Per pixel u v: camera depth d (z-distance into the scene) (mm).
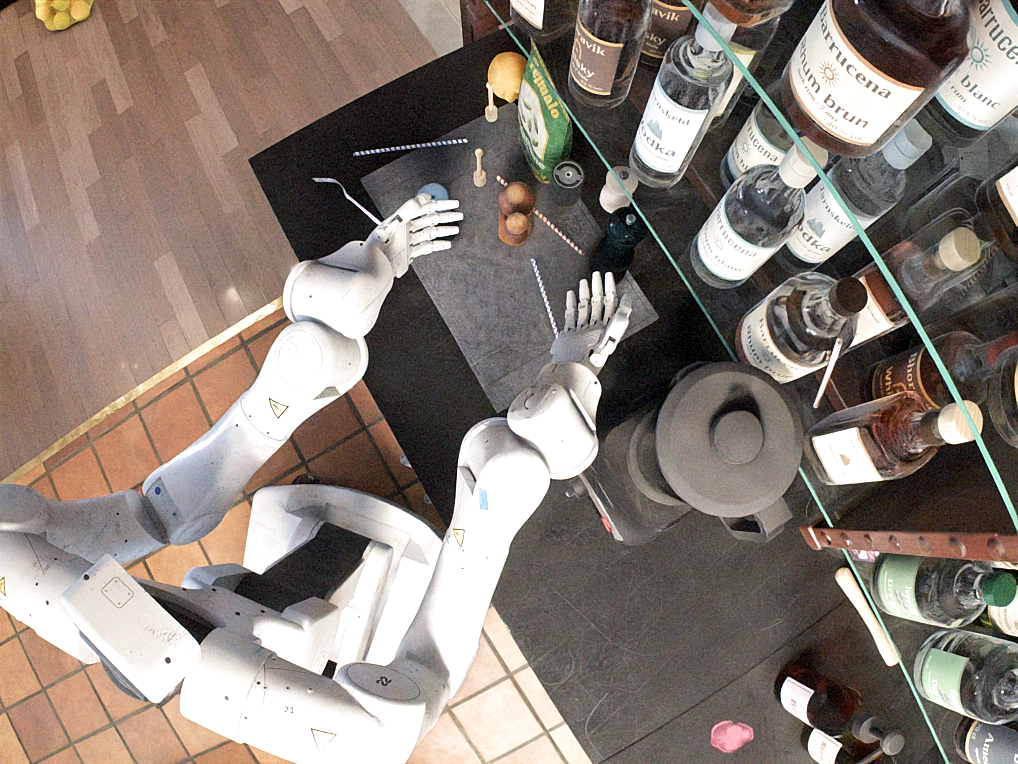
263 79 2235
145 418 2039
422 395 1130
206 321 2091
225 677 594
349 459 2027
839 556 1091
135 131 2205
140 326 2087
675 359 1143
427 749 1888
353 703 621
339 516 1705
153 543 841
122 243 2134
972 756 701
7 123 2222
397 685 673
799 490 1109
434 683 810
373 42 2259
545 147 1068
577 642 1068
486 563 841
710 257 781
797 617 1074
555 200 1130
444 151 1198
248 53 2255
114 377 2059
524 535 1095
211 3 2298
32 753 1841
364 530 1700
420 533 1674
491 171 1192
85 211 2154
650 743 1039
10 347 2072
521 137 1162
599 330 914
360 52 2252
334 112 1214
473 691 1919
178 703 1893
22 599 599
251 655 622
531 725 1903
